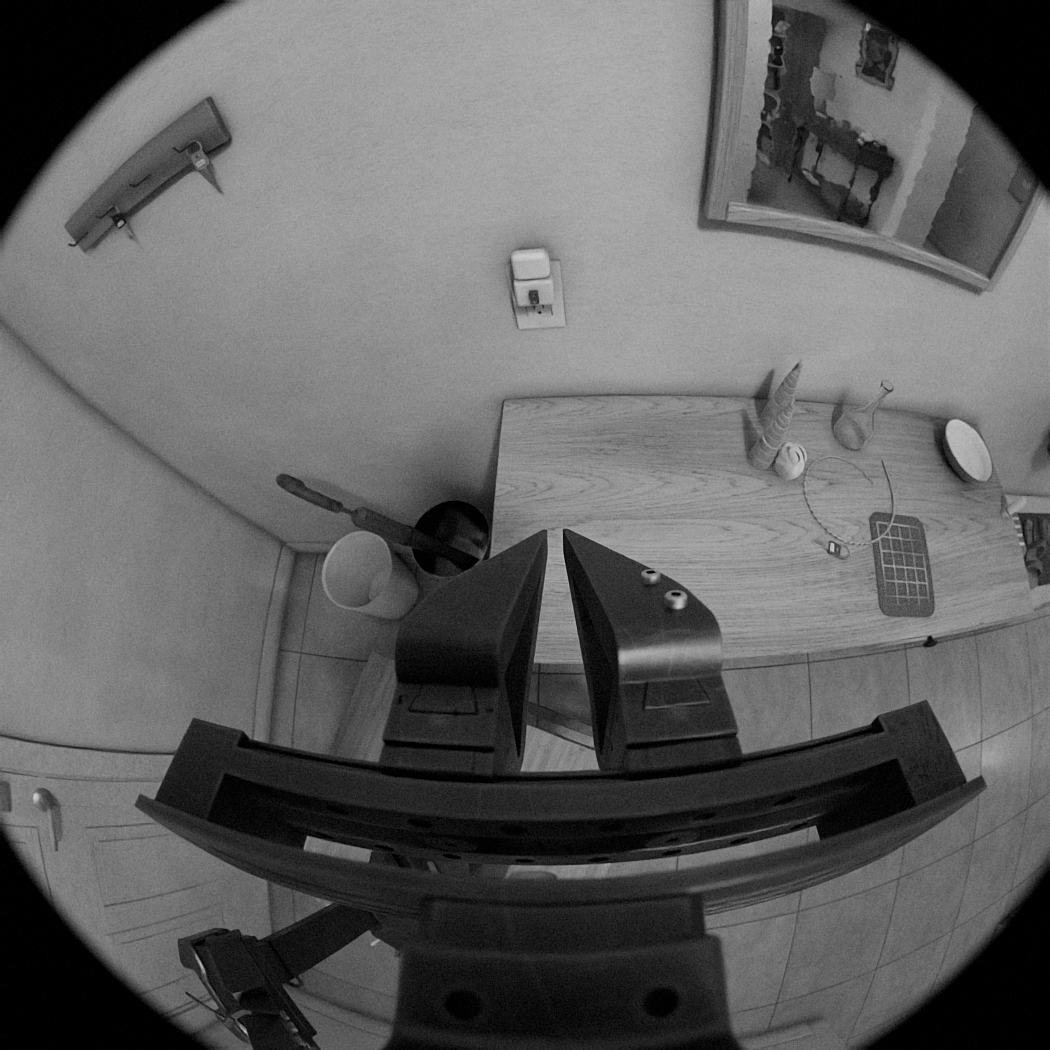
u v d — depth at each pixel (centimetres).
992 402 53.5
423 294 52.4
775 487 61.4
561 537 62.5
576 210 40.3
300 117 25.9
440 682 7.2
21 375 40.6
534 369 66.9
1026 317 32.3
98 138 15.2
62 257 28.1
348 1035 65.5
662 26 18.2
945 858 76.6
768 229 38.6
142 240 33.4
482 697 7.0
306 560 157.6
